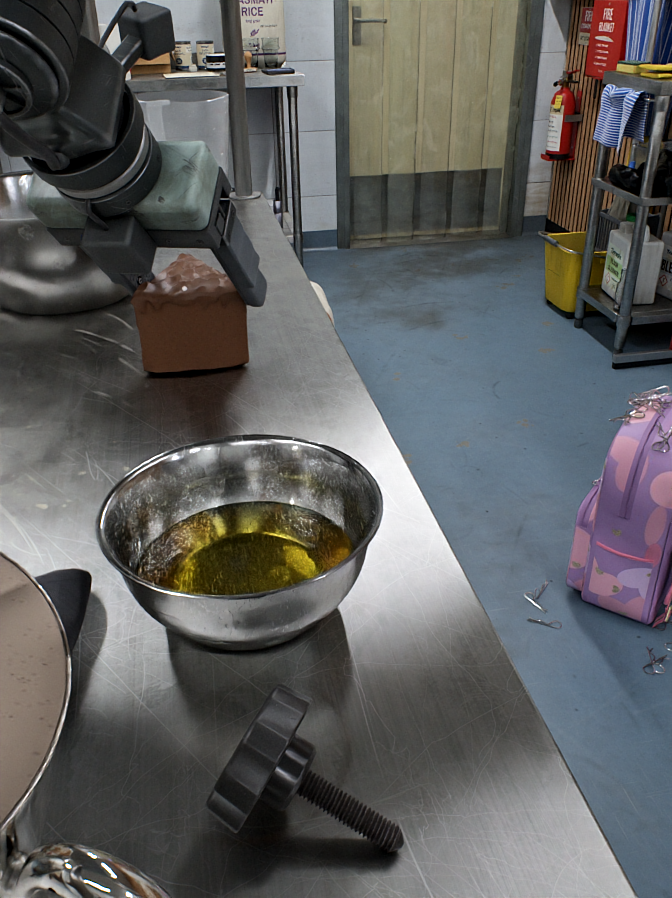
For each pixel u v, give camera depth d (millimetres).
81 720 326
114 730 322
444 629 369
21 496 472
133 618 379
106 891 151
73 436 535
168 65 3302
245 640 333
